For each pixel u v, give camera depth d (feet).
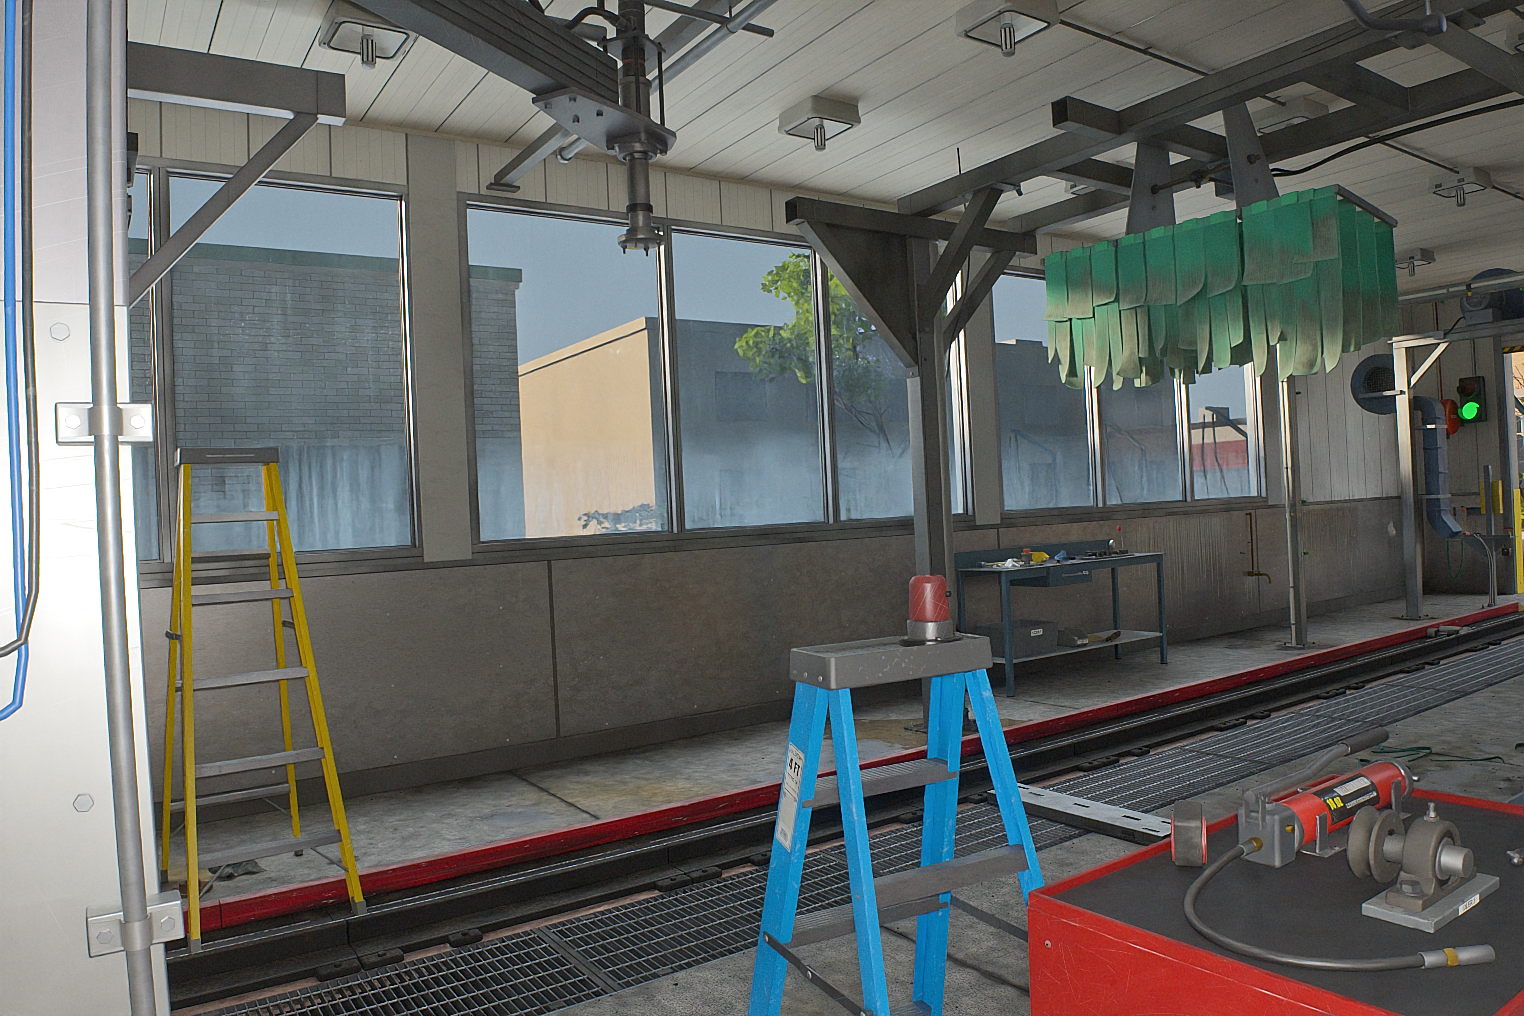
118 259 2.703
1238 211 15.407
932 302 20.493
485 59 9.088
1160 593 27.266
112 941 2.536
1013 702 23.268
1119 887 3.779
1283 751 17.543
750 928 11.399
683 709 21.453
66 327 2.598
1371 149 21.939
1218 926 3.371
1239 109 16.208
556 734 19.861
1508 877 3.570
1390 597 38.764
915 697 24.509
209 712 16.482
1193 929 3.363
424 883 12.749
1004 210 25.932
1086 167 18.761
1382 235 15.291
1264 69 14.425
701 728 21.488
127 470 2.689
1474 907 3.344
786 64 16.730
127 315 2.698
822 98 18.163
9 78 2.550
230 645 16.696
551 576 19.905
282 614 17.167
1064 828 14.255
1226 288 15.543
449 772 18.510
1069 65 17.183
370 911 11.978
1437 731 18.142
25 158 2.570
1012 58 16.834
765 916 6.599
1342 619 33.947
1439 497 32.681
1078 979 3.519
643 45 11.138
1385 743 17.579
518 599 19.523
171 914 2.616
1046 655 24.651
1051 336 18.527
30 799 2.537
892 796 15.443
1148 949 3.280
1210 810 14.561
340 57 15.489
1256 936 3.271
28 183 2.573
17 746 2.525
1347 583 37.182
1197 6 15.122
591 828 14.042
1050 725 19.297
